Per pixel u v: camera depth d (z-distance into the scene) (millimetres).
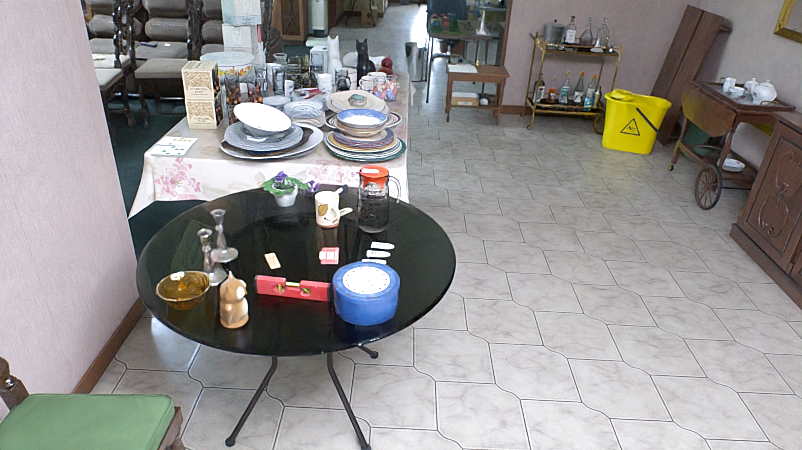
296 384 2310
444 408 2235
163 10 5491
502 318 2752
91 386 2222
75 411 1517
